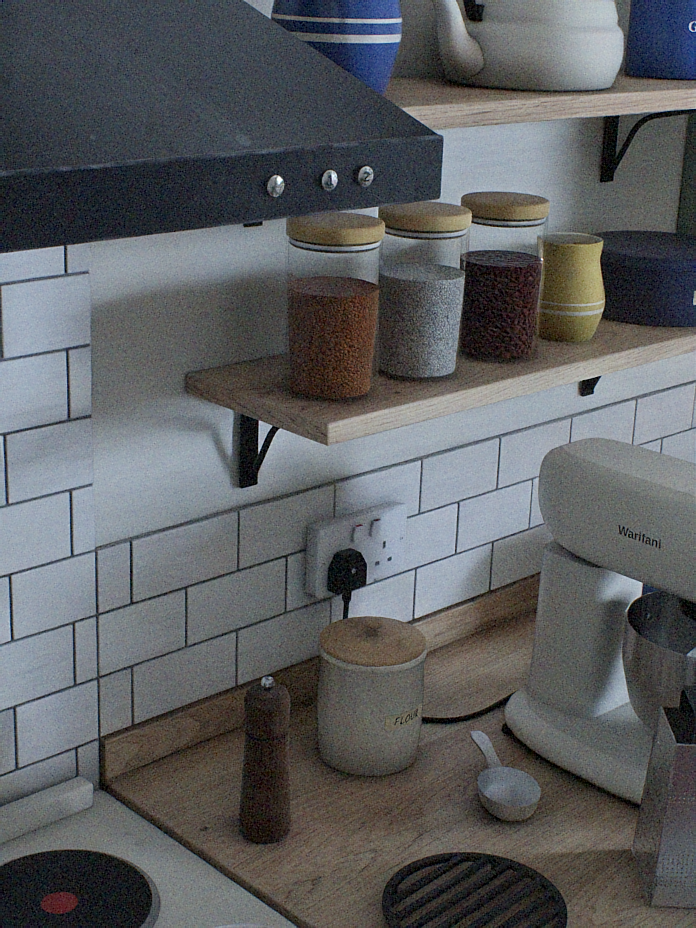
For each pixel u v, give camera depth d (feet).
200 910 4.979
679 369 7.665
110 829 5.405
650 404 7.500
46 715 5.411
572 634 5.952
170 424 5.505
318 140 3.555
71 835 5.360
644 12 6.160
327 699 5.725
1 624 5.177
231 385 5.339
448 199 6.195
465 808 5.572
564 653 5.999
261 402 5.192
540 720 5.977
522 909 4.907
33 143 3.096
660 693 5.500
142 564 5.535
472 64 5.457
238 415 5.718
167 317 5.370
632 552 5.625
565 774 5.825
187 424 5.559
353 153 3.610
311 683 6.295
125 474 5.423
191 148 3.320
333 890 5.065
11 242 3.042
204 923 4.915
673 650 6.018
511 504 6.943
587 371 5.853
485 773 5.635
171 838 5.368
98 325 5.178
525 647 6.856
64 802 5.431
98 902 4.956
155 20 3.573
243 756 5.283
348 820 5.468
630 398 7.415
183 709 5.856
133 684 5.661
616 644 6.008
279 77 3.652
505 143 6.343
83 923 4.849
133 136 3.256
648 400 7.480
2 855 5.230
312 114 3.613
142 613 5.596
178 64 3.500
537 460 6.991
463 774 5.797
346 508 6.200
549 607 6.014
